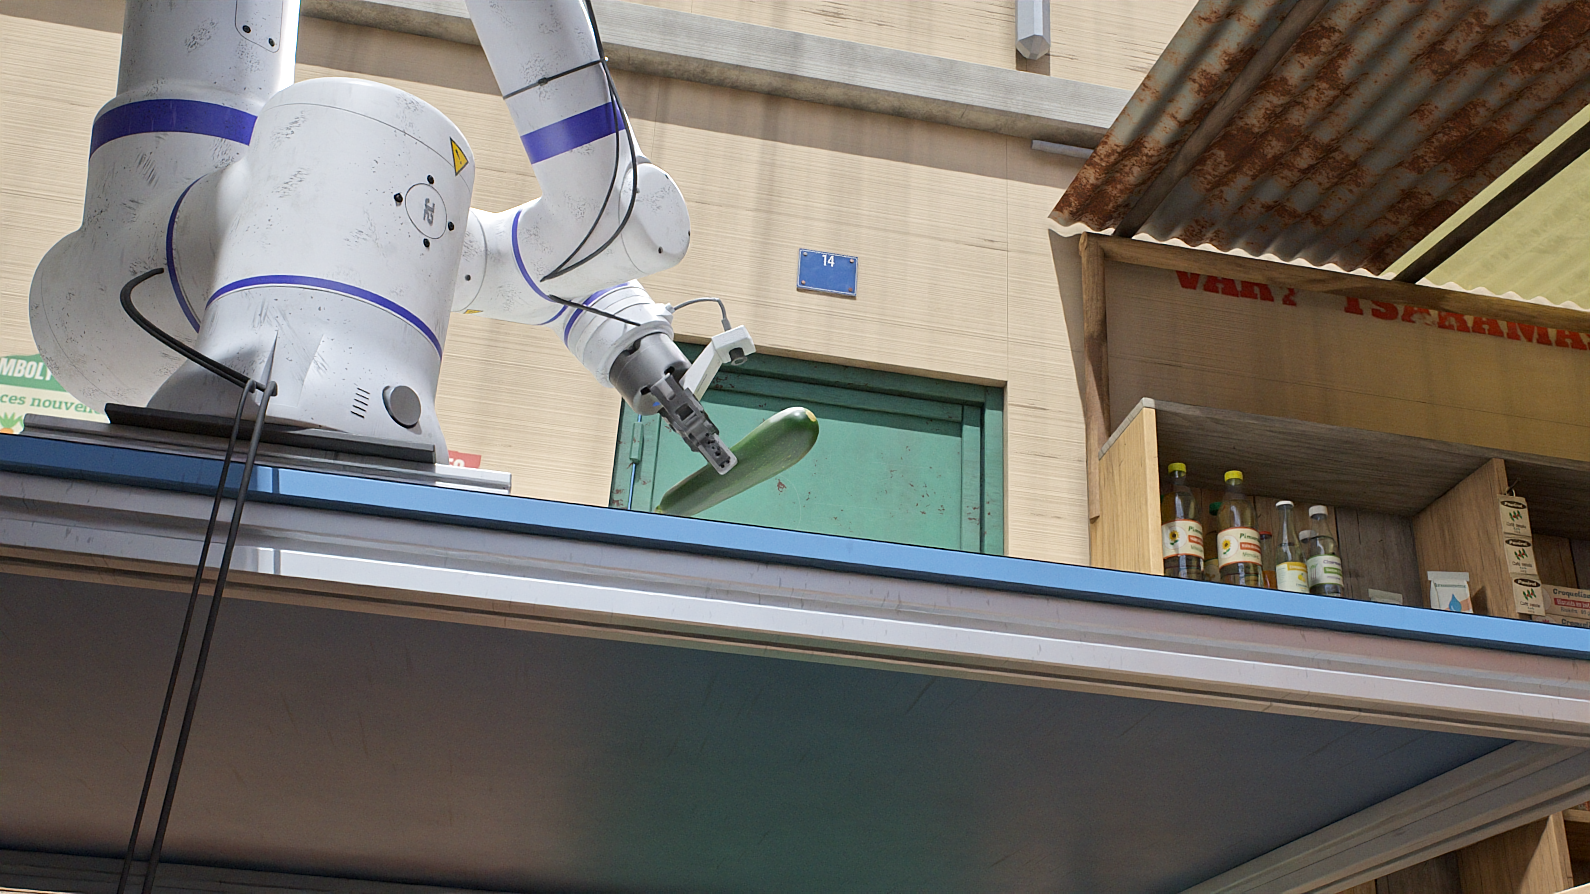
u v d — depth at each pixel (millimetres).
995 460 3178
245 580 899
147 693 1282
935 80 3459
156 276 1072
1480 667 1016
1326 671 994
